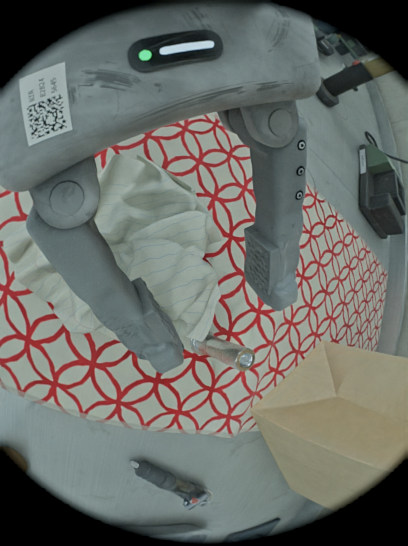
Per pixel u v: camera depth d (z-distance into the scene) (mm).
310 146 300
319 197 295
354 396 185
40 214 50
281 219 96
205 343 183
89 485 138
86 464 143
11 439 112
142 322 94
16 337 131
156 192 160
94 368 159
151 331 99
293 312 259
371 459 104
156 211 180
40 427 130
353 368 207
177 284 138
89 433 150
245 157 236
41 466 120
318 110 331
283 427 182
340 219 320
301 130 71
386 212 322
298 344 263
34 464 116
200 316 157
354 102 449
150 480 153
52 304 147
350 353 230
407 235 410
